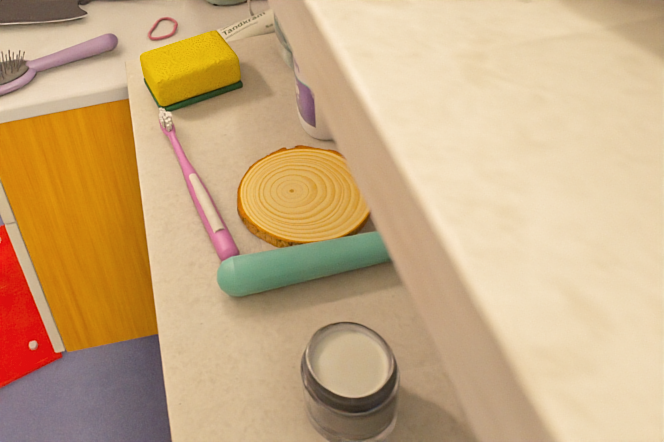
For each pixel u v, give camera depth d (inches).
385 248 21.30
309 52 6.09
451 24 5.27
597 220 3.68
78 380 60.69
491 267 3.55
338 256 21.24
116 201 41.93
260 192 24.49
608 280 3.40
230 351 20.26
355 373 17.30
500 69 4.77
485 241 3.68
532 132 4.26
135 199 42.03
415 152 4.26
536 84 4.60
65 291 45.54
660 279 3.36
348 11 5.60
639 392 2.96
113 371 60.91
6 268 71.17
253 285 21.12
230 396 19.19
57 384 60.67
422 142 4.32
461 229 3.76
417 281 4.30
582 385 3.02
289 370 19.55
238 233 23.70
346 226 22.77
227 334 20.71
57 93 37.61
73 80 38.37
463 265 3.60
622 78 4.53
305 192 24.19
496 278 3.49
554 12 5.21
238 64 29.41
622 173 3.91
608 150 4.06
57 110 37.70
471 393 3.75
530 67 4.74
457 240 3.71
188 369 20.00
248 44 32.59
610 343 3.15
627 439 2.82
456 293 3.68
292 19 6.54
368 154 4.85
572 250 3.56
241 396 19.14
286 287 21.73
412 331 19.97
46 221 42.08
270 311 21.13
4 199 40.87
